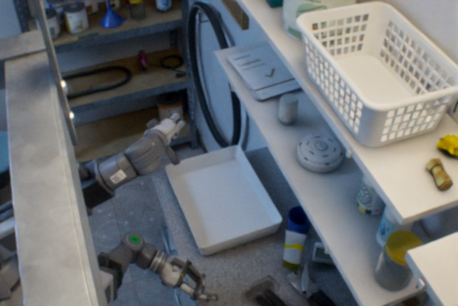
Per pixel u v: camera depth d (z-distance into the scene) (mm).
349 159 1215
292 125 1299
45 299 236
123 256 1289
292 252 1474
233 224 1652
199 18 2122
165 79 2809
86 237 282
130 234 1353
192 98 2896
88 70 2843
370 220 1090
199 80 2659
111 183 1137
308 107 1347
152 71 2862
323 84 956
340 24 1027
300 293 1469
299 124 1301
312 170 1184
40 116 328
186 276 1524
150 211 2836
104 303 278
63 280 244
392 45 962
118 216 2812
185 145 3194
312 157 1174
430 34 914
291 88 1383
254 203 1711
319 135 1223
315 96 938
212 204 1709
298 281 1491
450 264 640
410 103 760
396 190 781
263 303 1438
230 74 1448
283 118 1278
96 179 1121
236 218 1668
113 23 2478
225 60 1495
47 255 254
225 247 1574
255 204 1708
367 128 809
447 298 606
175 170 1785
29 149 307
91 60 2909
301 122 1306
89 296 238
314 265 1546
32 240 260
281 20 1122
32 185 286
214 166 1829
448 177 767
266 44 1551
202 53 2612
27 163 298
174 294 1912
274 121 1310
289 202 1718
